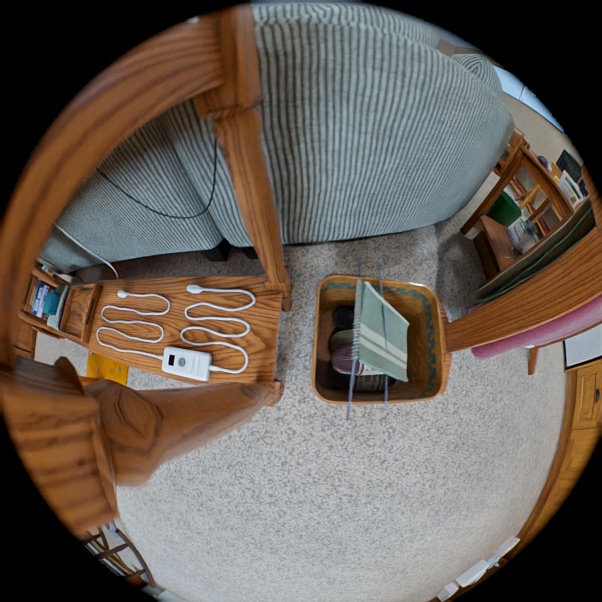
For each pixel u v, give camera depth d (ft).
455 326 1.498
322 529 1.257
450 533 0.957
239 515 1.310
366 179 1.070
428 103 0.458
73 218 0.808
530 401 1.485
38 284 1.124
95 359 1.775
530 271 0.843
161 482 1.364
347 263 2.164
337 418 1.680
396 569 0.808
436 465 1.439
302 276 2.118
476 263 2.206
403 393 1.466
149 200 1.003
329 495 1.418
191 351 1.258
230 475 1.483
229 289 1.472
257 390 0.792
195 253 2.261
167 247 1.633
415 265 2.163
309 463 1.543
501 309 0.924
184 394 0.325
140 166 0.696
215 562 0.915
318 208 1.313
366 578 0.794
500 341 1.052
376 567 0.899
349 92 0.485
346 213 1.390
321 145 0.813
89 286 1.471
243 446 1.594
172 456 0.215
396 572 0.768
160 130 0.552
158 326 1.373
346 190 1.160
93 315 1.416
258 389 0.825
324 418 1.683
